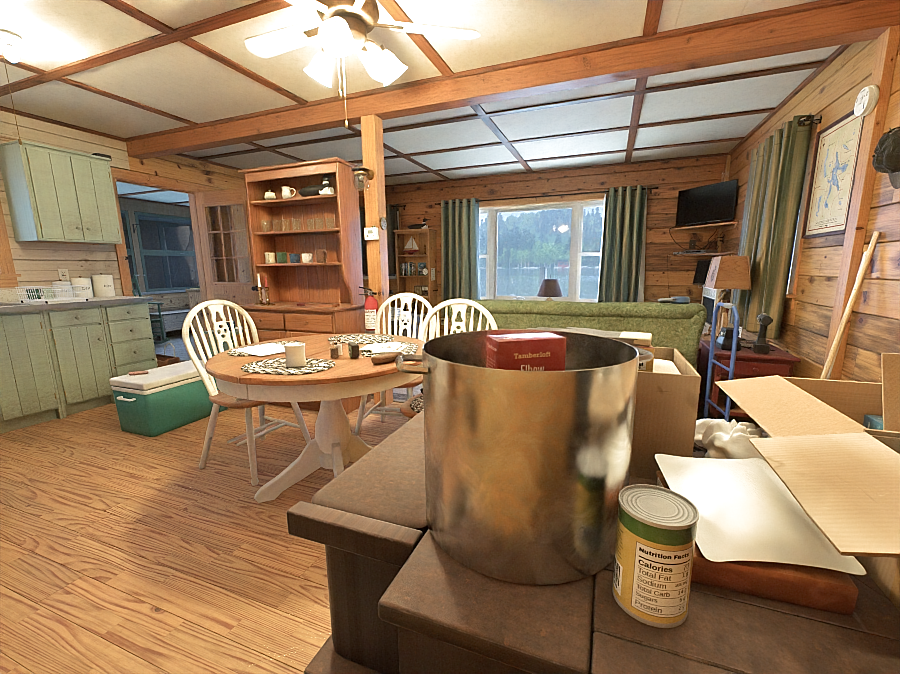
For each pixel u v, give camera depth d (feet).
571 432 1.371
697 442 2.535
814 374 8.289
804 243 9.062
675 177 16.148
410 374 5.984
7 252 10.591
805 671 1.160
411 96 9.332
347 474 2.297
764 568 1.397
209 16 6.767
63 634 4.244
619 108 10.920
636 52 7.601
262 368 5.437
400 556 1.740
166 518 6.207
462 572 1.550
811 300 8.596
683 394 2.076
